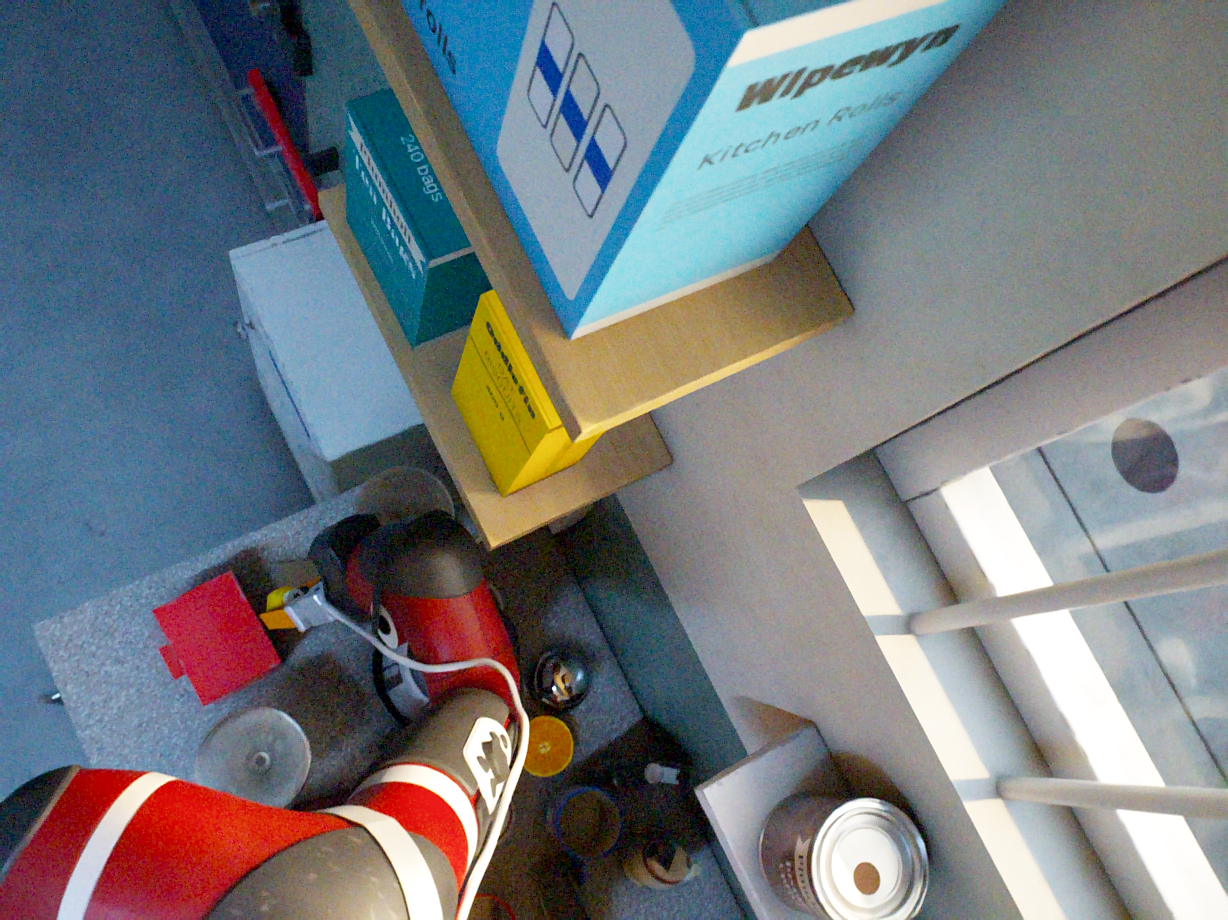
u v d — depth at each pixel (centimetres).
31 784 49.7
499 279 51.7
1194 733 255.3
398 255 74.1
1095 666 67.6
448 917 53.9
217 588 112.0
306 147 171.4
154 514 205.1
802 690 83.0
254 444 213.7
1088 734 66.2
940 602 70.9
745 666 91.9
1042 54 39.2
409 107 53.3
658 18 32.2
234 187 226.6
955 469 65.2
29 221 213.3
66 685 112.6
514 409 68.6
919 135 46.6
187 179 224.3
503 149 48.7
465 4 45.8
